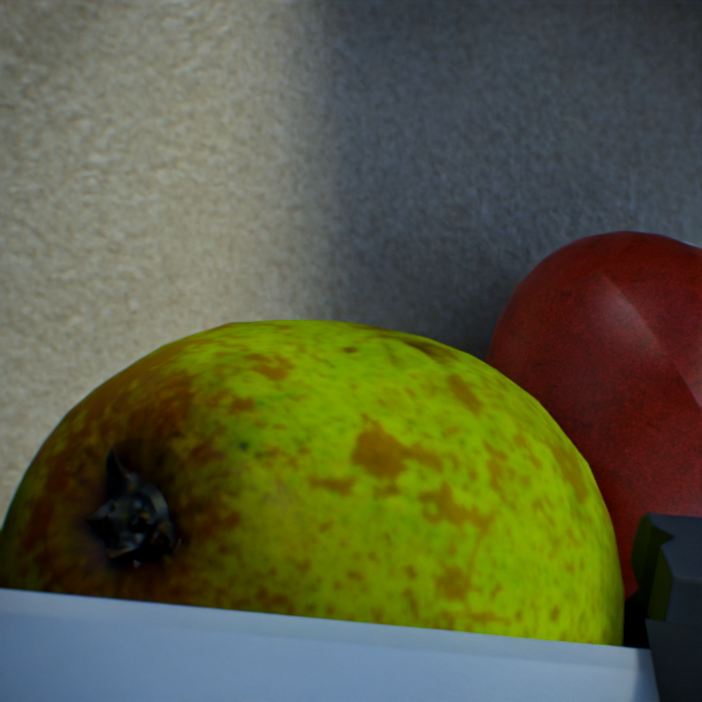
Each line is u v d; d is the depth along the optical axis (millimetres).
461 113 364
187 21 348
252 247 353
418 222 362
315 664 117
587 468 173
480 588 152
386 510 149
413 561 149
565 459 167
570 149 372
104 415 156
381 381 158
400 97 361
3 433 340
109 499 152
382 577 148
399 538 149
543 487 161
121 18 344
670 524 172
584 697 118
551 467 163
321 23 355
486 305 367
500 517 155
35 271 340
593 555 164
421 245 363
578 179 372
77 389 343
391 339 167
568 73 371
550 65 370
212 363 155
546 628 157
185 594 146
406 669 118
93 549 151
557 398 321
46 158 340
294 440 149
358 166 358
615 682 120
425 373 162
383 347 164
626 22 375
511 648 124
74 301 343
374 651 120
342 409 153
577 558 162
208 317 350
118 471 151
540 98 369
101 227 344
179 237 348
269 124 353
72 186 342
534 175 369
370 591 147
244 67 351
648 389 316
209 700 111
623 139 375
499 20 366
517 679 119
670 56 378
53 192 341
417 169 362
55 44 340
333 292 358
